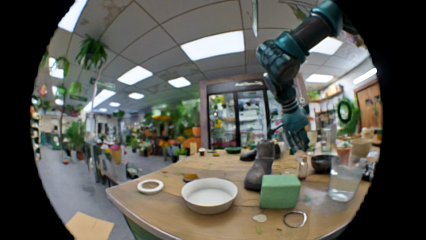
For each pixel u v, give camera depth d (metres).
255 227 0.151
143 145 4.182
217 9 1.001
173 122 5.014
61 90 1.317
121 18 0.806
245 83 2.624
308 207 0.143
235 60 2.325
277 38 0.160
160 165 3.220
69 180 0.822
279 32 1.241
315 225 0.077
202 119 2.931
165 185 0.384
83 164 1.870
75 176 1.086
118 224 0.607
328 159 0.303
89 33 0.709
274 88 0.254
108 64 1.749
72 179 0.920
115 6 0.555
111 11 0.597
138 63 2.091
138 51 1.688
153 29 1.245
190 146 3.054
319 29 0.083
